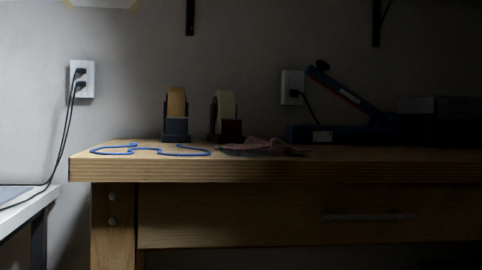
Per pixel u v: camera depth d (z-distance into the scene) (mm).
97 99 1400
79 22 1382
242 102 1484
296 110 1518
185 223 737
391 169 768
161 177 698
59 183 1388
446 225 825
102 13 1394
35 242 1303
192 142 1216
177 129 1168
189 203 737
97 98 1400
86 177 678
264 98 1497
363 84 1559
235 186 751
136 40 1415
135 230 739
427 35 1597
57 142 1383
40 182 1378
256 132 1496
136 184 739
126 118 1418
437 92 1612
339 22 1535
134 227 723
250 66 1484
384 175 766
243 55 1479
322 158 781
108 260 717
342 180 753
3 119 1353
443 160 809
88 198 1405
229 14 1466
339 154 895
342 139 1287
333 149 1062
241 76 1480
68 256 1400
